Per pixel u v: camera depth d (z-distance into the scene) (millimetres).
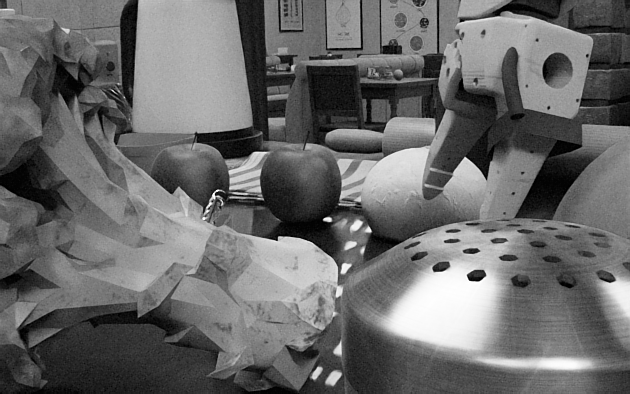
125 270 238
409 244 138
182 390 285
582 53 296
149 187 273
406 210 475
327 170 533
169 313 247
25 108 206
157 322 255
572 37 294
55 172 234
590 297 110
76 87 265
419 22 10430
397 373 115
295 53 11129
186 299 246
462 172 483
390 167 492
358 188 654
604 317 108
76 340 337
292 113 5516
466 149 374
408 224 478
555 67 308
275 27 10705
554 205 590
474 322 110
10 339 201
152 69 874
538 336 106
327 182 532
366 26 11019
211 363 310
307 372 267
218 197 518
